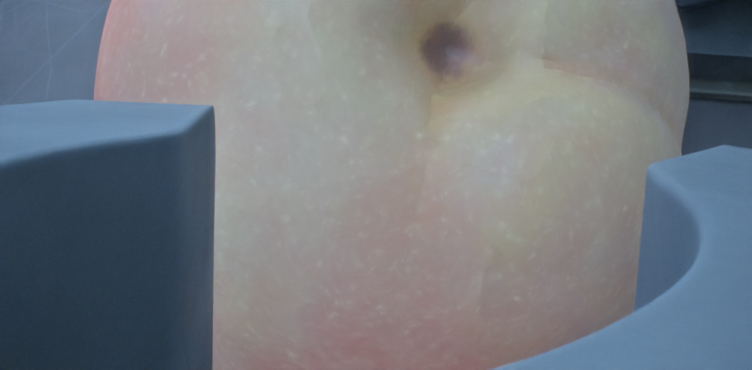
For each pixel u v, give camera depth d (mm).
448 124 224
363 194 221
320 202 221
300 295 226
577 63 231
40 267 114
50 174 113
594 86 229
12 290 111
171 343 131
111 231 121
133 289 125
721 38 301
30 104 143
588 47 231
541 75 228
